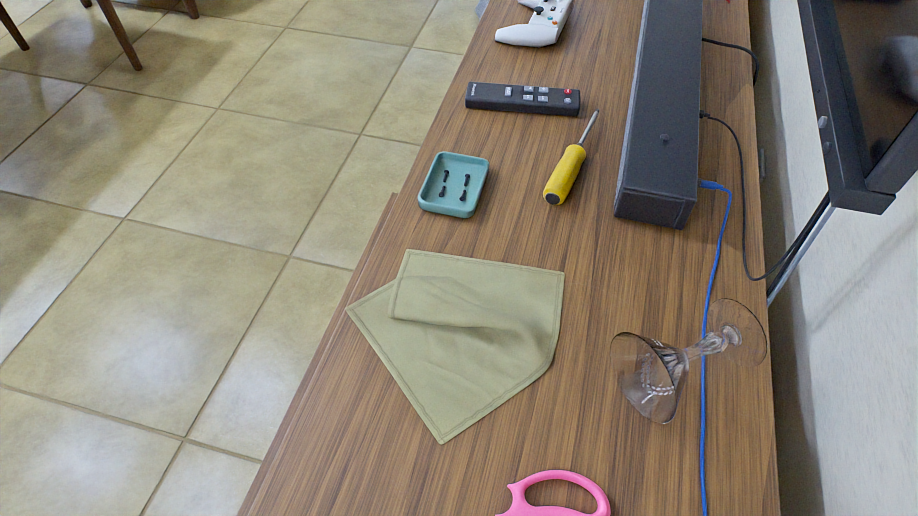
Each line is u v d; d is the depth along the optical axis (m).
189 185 1.494
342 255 1.348
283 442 0.550
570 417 0.563
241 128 1.633
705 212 0.727
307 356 1.186
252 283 1.300
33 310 1.260
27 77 1.791
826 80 0.455
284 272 1.319
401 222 0.721
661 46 0.851
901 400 0.473
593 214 0.727
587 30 0.987
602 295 0.651
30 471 1.046
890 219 0.545
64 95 1.733
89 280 1.309
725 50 0.947
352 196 1.465
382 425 0.559
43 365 1.177
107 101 1.713
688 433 0.552
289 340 1.209
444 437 0.550
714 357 0.602
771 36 1.064
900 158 0.354
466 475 0.529
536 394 0.578
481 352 0.606
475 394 0.577
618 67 0.920
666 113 0.755
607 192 0.750
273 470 0.534
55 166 1.542
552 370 0.594
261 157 1.558
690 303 0.643
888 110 0.369
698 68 0.816
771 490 0.519
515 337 0.606
